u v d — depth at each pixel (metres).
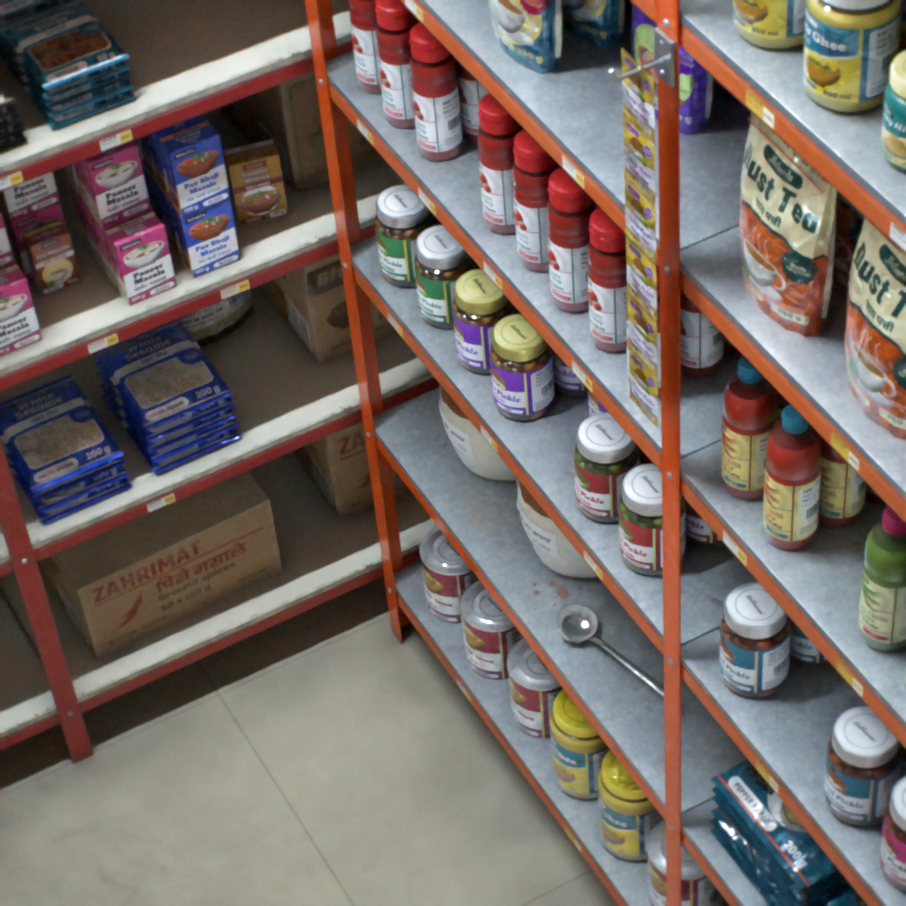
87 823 3.755
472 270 3.138
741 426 2.485
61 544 3.516
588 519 2.993
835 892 2.925
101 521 3.529
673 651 2.836
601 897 3.599
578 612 3.311
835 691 2.783
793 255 2.234
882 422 2.208
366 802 3.747
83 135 3.074
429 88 2.905
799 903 2.895
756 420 2.476
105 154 3.197
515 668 3.575
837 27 1.991
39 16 3.140
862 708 2.608
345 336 3.694
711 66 2.155
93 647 3.780
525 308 2.821
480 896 3.614
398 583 3.867
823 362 2.276
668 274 2.414
